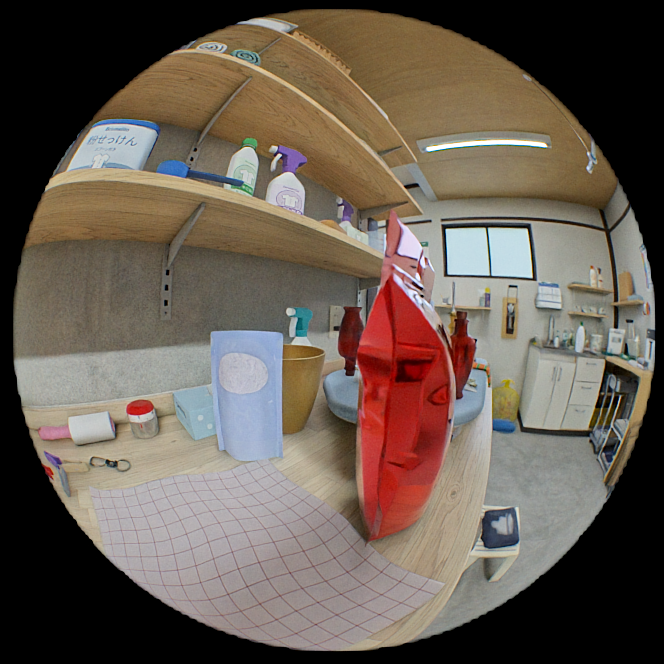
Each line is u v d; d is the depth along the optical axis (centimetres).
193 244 38.8
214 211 25.2
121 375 30.1
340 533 16.8
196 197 20.3
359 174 60.9
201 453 28.2
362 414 17.3
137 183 13.3
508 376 198.5
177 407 35.7
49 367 14.7
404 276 15.1
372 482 15.7
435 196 226.4
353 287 92.3
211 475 23.4
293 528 17.2
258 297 57.5
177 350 40.9
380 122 60.1
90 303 23.8
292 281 66.5
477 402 32.7
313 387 38.0
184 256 40.0
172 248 33.1
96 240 22.5
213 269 46.3
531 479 85.6
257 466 27.9
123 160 13.0
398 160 85.8
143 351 34.4
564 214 130.7
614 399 80.5
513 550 30.7
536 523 47.6
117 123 8.0
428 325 14.0
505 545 35.3
